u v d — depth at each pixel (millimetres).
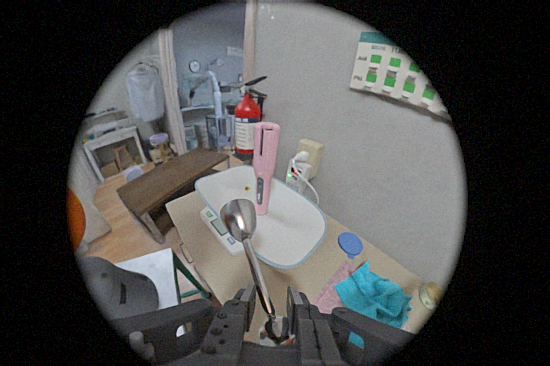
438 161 228
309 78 375
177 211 488
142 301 287
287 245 363
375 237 433
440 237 267
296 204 475
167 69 1343
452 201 225
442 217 253
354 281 328
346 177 437
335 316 60
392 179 333
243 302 74
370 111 305
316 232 399
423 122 224
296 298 85
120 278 254
